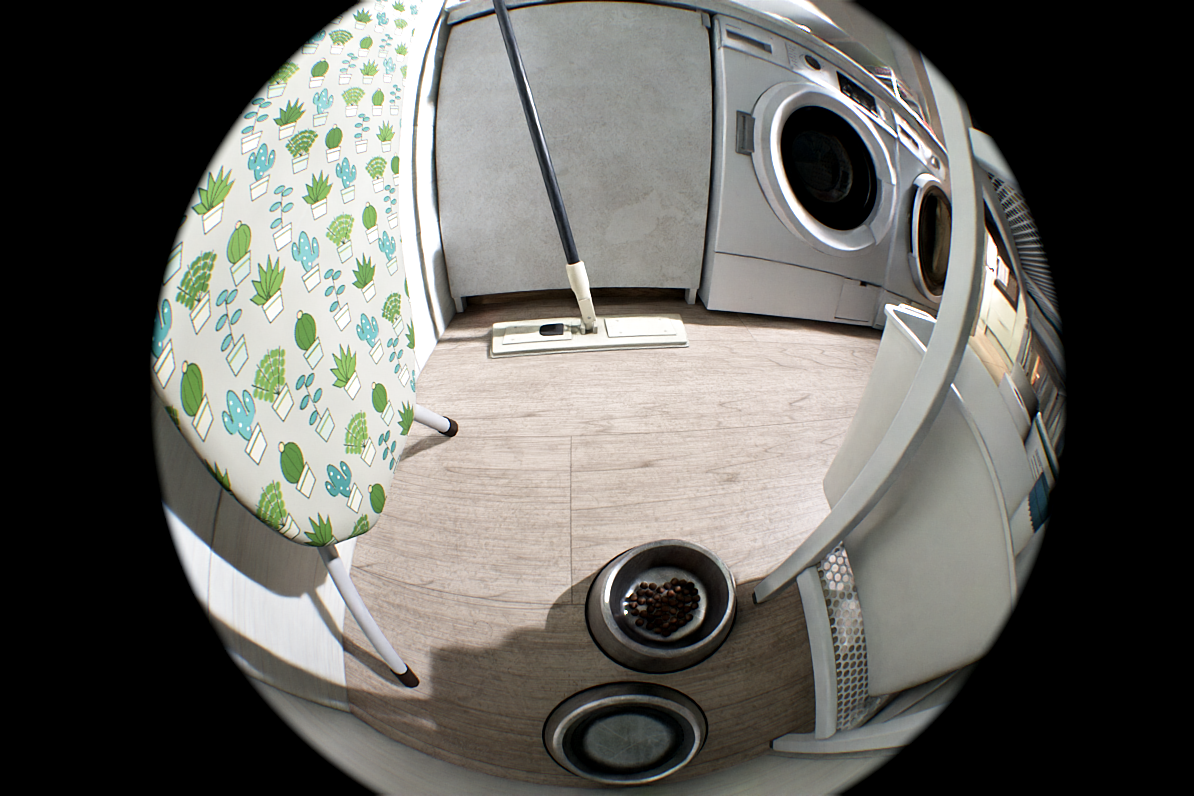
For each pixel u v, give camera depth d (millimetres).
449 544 351
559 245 690
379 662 195
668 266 735
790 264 678
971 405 162
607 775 112
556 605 307
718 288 728
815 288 711
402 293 251
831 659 139
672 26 308
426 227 565
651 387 577
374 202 180
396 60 95
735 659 246
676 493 421
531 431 499
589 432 500
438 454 456
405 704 158
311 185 94
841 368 640
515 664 246
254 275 67
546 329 678
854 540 205
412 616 265
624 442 486
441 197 578
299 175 76
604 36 342
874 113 312
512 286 742
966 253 52
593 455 468
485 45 315
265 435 87
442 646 245
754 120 439
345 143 109
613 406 541
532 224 652
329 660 136
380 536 339
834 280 694
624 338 666
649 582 319
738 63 349
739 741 148
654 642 261
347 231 155
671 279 757
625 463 458
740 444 482
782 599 294
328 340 152
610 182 604
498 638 268
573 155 558
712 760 130
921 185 391
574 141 537
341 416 165
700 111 486
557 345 646
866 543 186
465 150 515
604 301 818
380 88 108
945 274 593
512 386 575
